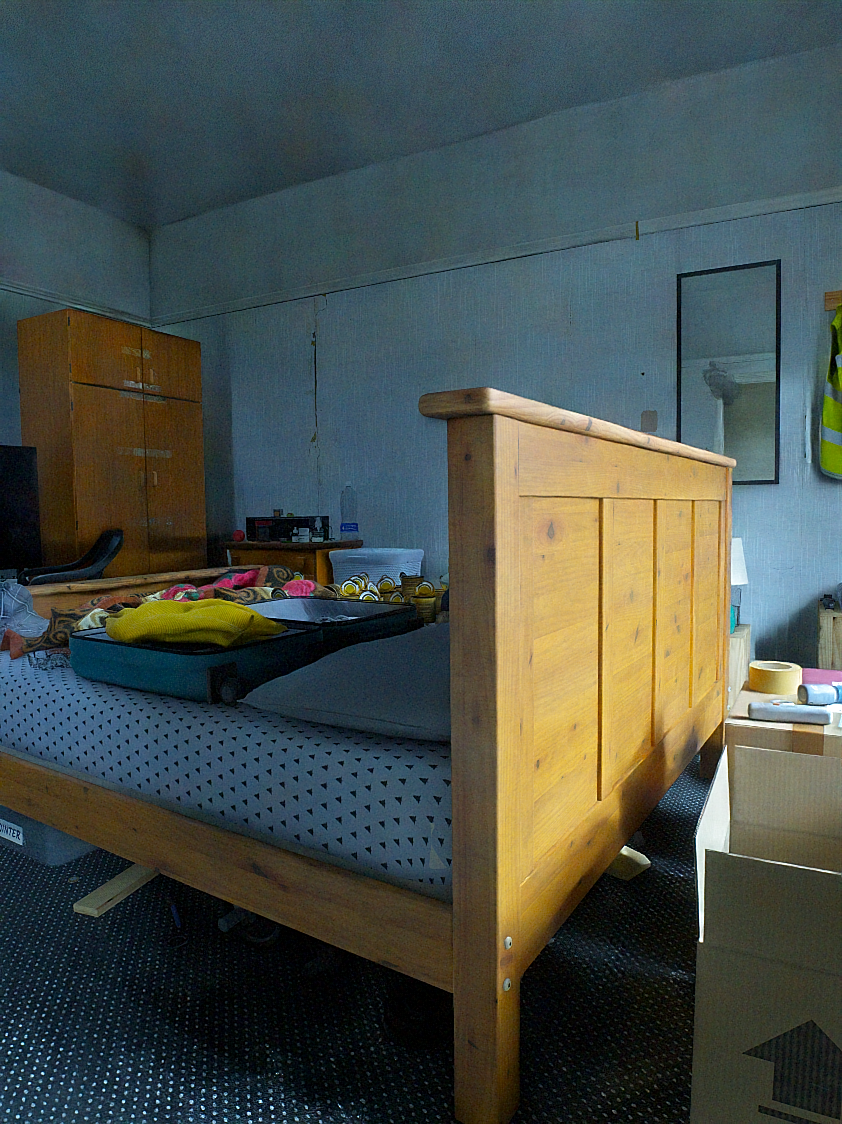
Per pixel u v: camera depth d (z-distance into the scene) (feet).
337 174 13.865
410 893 3.353
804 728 3.967
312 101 11.349
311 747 3.837
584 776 4.030
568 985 4.193
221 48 9.939
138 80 10.632
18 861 5.783
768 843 3.932
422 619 6.463
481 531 2.964
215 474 15.890
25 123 11.697
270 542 12.651
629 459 4.458
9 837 5.901
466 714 3.063
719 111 10.651
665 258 11.184
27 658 6.194
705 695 6.570
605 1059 3.600
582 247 11.778
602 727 4.181
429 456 13.378
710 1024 2.884
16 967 4.391
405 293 13.371
